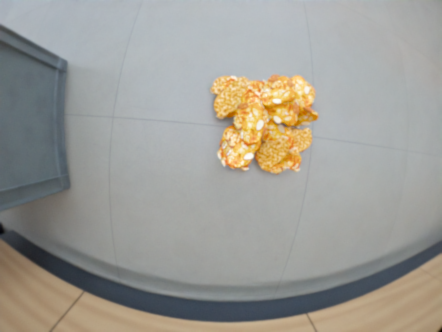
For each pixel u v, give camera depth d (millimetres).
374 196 406
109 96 406
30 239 406
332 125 406
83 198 406
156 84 406
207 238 406
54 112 361
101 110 406
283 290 406
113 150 406
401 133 406
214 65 406
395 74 406
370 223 406
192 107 406
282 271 406
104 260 406
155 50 406
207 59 406
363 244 406
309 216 406
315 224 406
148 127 406
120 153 406
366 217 406
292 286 406
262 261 406
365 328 174
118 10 406
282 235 406
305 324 245
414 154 406
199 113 406
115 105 406
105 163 406
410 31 406
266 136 389
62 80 393
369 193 406
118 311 259
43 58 302
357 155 406
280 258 406
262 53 406
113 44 406
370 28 406
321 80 406
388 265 406
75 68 406
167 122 406
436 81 406
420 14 406
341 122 406
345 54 406
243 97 348
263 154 387
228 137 371
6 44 176
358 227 406
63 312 190
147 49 406
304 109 331
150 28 406
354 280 406
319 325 231
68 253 406
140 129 406
